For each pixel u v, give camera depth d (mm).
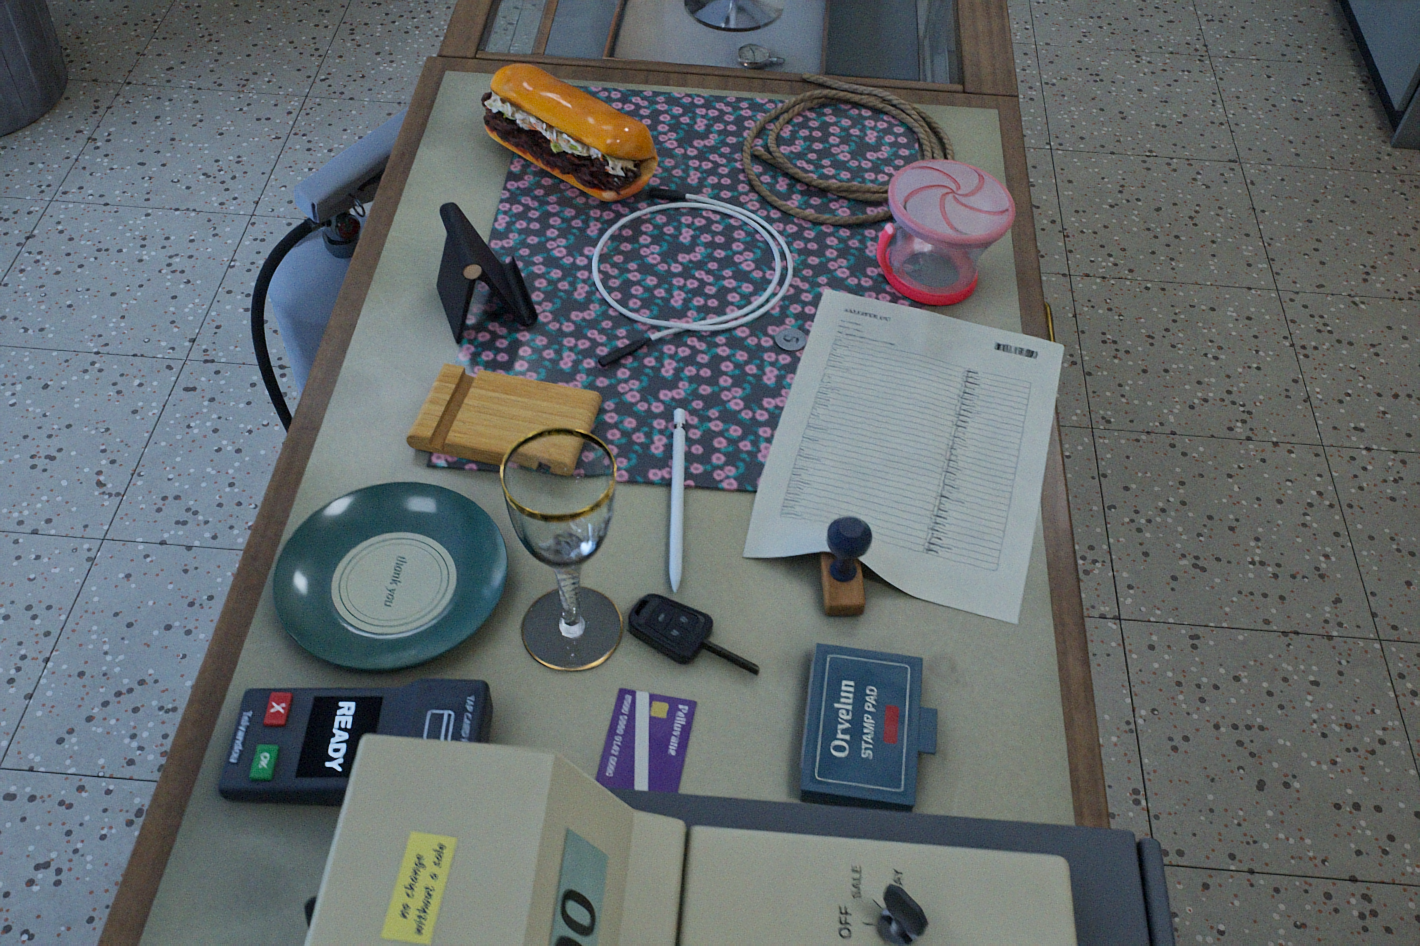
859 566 957
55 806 1816
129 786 1838
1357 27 3133
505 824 617
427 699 850
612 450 1038
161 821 836
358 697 867
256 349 1613
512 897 595
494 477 1021
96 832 1794
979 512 1013
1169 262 2611
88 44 2966
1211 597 2100
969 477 1034
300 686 899
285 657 913
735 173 1263
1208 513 2209
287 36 3011
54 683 1937
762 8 1438
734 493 1018
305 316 1589
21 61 2684
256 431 2257
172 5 3076
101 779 1843
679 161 1272
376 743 642
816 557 982
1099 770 880
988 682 918
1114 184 2762
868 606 956
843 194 1241
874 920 666
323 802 838
